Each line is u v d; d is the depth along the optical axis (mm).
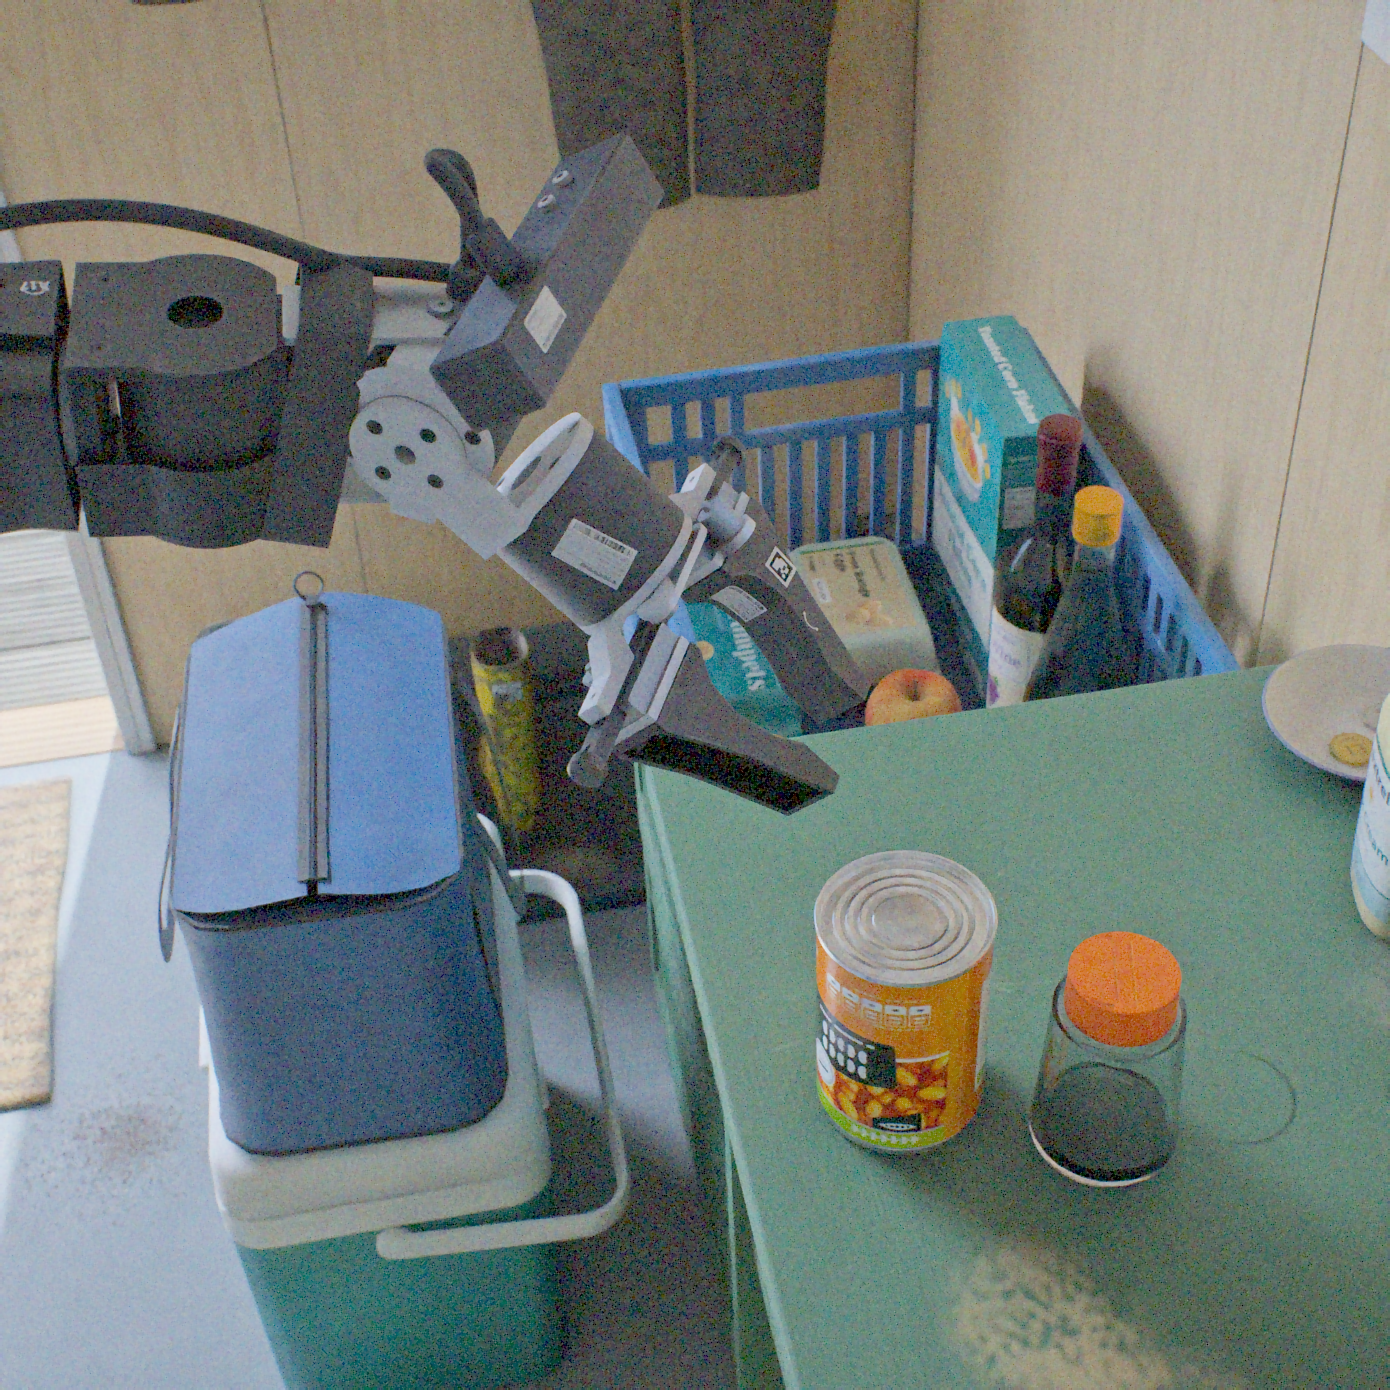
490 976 1553
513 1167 1550
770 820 1031
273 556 2269
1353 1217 837
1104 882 988
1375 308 1145
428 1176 1538
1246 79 1270
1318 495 1254
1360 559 1209
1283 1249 826
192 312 675
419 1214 1562
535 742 2188
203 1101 1991
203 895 1381
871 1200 852
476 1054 1494
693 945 967
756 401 2256
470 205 617
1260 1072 896
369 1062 1462
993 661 1531
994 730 1076
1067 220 1648
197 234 2017
